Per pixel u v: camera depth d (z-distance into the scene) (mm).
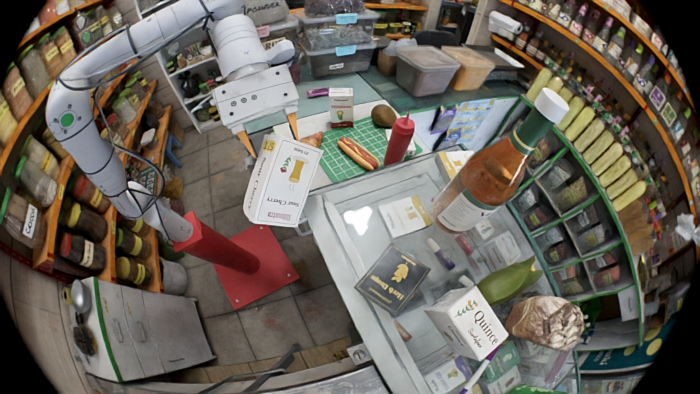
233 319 1137
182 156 1830
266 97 281
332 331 1137
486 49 977
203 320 1106
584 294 763
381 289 293
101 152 233
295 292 1261
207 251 781
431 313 274
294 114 311
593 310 786
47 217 284
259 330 1115
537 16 557
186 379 696
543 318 197
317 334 1124
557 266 991
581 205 780
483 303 229
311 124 724
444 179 417
